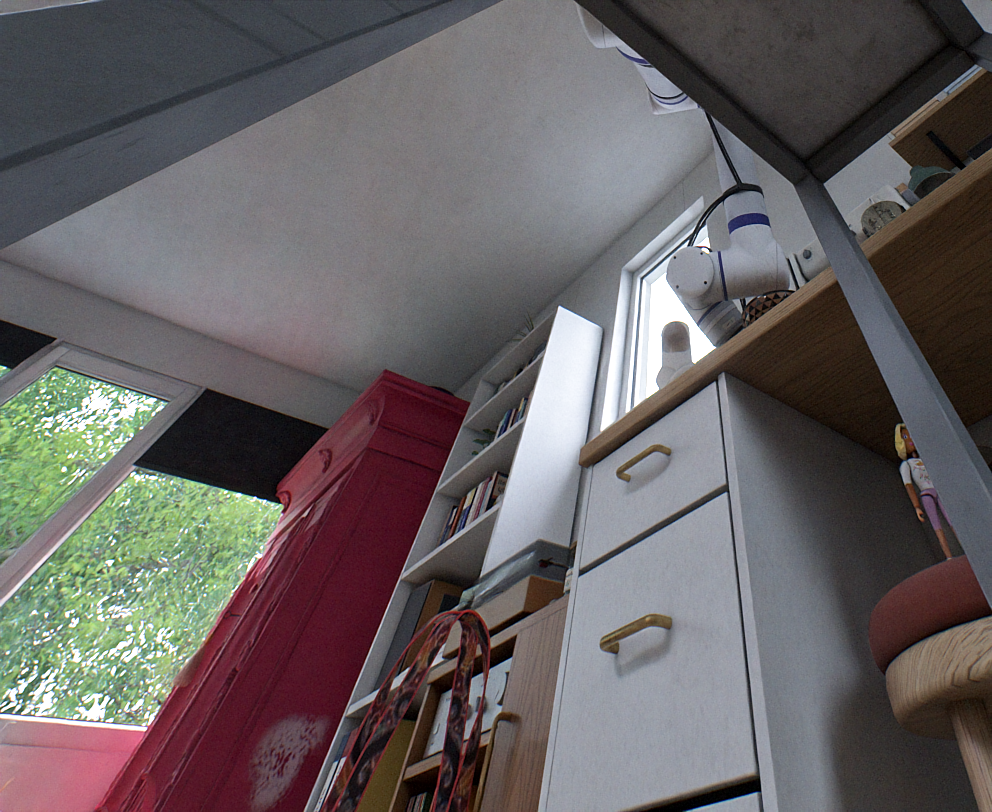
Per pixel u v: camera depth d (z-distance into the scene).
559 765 0.507
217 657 1.822
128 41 0.087
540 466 1.636
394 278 3.077
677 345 1.141
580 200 2.845
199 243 2.856
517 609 1.011
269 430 3.104
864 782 0.412
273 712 1.611
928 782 0.454
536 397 1.811
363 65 0.160
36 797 1.882
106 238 2.803
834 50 0.488
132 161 0.088
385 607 1.968
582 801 0.465
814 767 0.392
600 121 2.588
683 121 2.615
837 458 0.739
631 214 2.918
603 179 2.778
